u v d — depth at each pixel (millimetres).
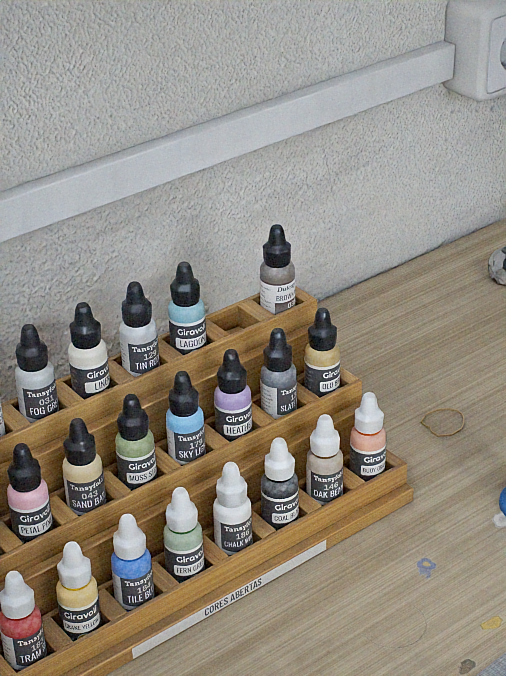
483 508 981
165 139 1029
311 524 937
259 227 1142
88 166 994
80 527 870
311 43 1090
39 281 1022
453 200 1287
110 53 974
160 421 937
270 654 869
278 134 1087
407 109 1193
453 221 1300
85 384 901
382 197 1222
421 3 1148
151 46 993
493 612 896
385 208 1231
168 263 1095
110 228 1042
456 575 925
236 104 1068
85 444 856
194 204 1085
